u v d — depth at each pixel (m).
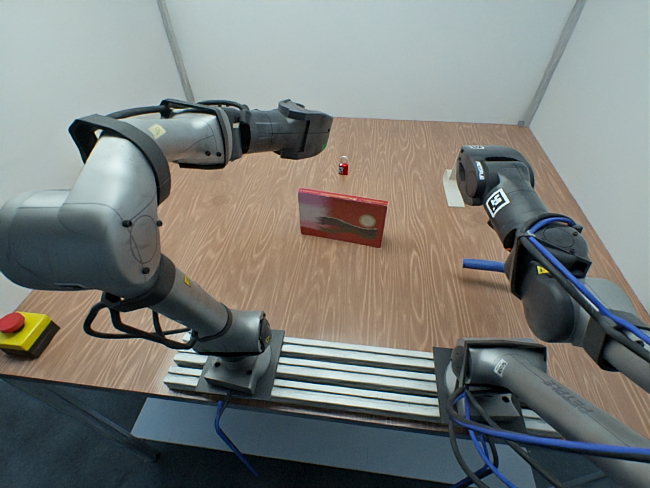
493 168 0.468
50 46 0.770
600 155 0.883
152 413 1.201
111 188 0.203
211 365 0.605
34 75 0.739
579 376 0.617
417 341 0.670
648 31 0.761
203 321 0.385
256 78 1.296
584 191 0.935
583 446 0.221
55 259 0.192
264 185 1.045
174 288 0.302
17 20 0.694
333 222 0.832
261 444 1.127
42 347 0.664
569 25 1.039
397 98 1.284
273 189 1.030
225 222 0.927
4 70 0.677
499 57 1.142
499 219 0.430
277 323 0.703
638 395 0.592
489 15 1.062
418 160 1.132
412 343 0.667
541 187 1.017
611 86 0.863
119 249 0.198
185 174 1.094
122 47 0.994
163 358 0.653
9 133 0.696
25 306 0.743
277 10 1.124
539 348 0.476
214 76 1.311
